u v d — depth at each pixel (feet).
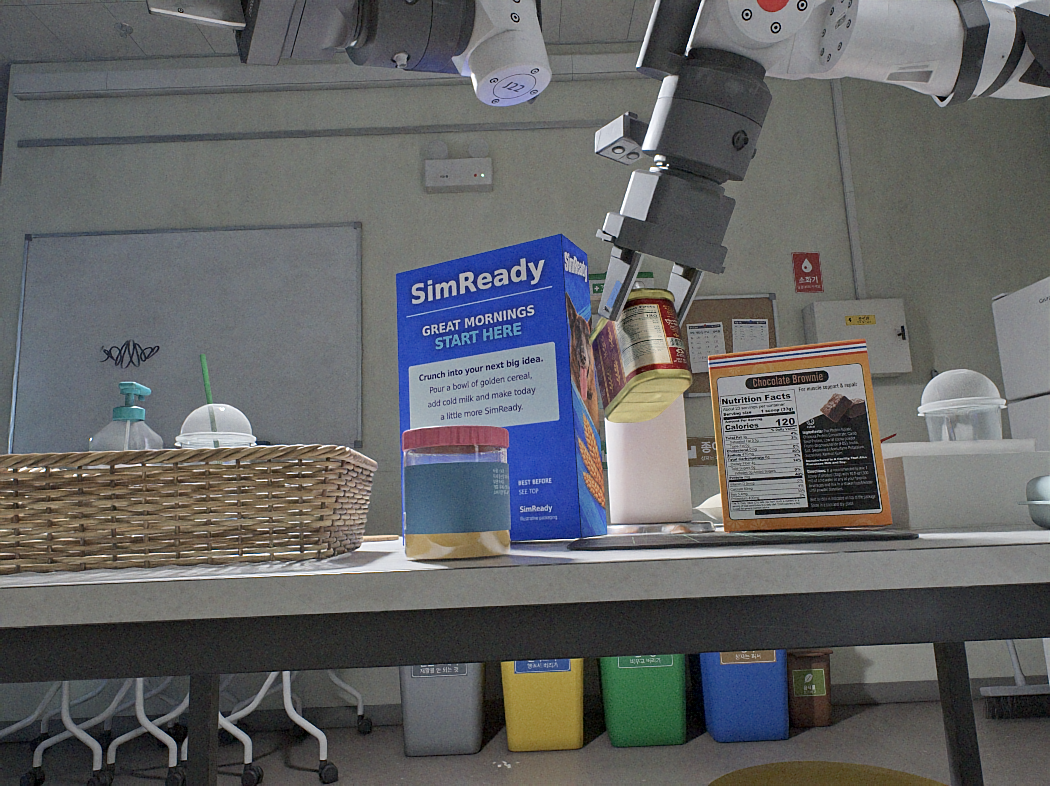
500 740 8.018
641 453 2.670
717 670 7.693
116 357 9.475
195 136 10.010
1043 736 7.413
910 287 9.735
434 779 6.917
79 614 1.418
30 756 8.145
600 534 2.389
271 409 9.374
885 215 9.903
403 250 9.792
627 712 7.640
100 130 10.062
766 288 9.725
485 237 9.827
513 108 10.142
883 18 1.780
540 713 7.632
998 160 10.043
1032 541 1.488
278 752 7.922
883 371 9.142
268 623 1.543
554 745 7.596
